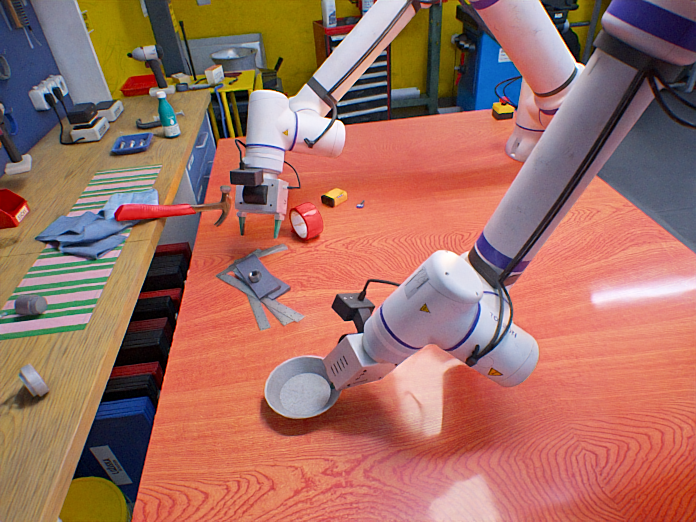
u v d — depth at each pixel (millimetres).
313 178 1663
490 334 724
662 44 548
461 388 903
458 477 764
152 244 1230
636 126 3916
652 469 753
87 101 2173
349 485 765
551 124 684
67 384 843
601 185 1493
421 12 4314
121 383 1292
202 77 2690
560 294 1098
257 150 1152
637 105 610
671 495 719
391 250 1283
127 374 1371
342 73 1268
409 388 911
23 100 1780
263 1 4109
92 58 2069
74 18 1970
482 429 830
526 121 1598
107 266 1130
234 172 1094
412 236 1330
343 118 3746
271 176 1179
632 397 863
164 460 822
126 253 1172
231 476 790
